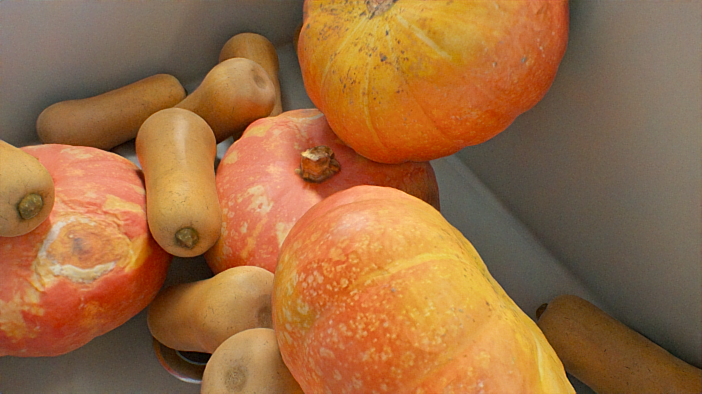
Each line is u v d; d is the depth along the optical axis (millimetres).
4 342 351
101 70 550
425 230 248
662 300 401
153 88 540
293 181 408
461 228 503
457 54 321
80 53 529
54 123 501
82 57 533
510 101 336
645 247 396
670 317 401
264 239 385
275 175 412
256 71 476
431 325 219
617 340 388
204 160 413
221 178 432
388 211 257
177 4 549
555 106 416
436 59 326
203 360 431
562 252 471
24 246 352
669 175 358
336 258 236
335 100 372
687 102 329
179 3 550
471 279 240
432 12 327
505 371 220
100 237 370
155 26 551
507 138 474
